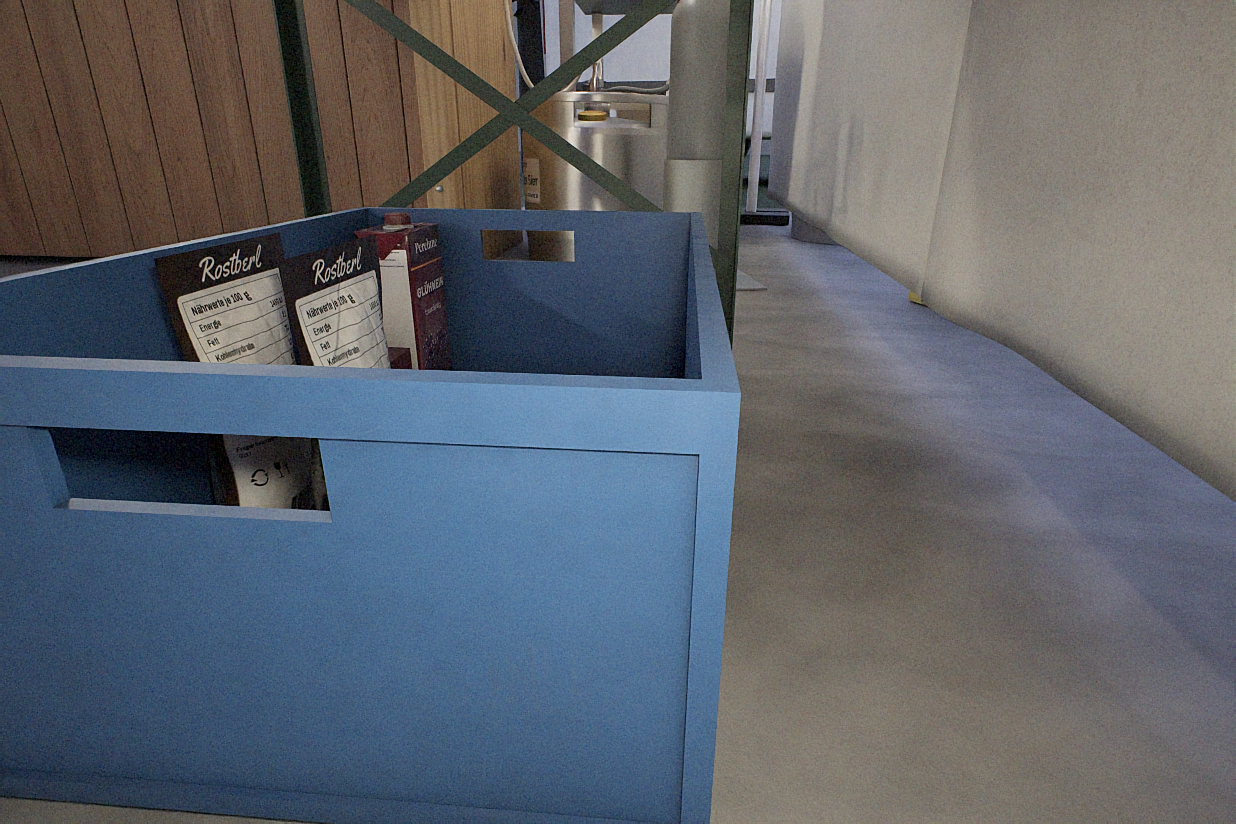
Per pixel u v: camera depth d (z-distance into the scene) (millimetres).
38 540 266
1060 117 590
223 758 300
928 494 611
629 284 798
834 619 450
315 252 425
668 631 255
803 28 1941
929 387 879
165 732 298
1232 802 327
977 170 750
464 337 839
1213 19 423
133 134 1554
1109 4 529
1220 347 405
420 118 1377
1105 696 389
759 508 585
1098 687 395
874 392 860
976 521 568
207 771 304
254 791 304
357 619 266
